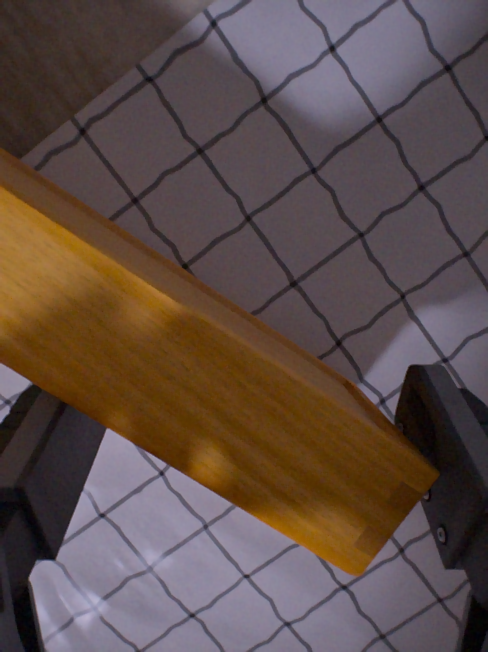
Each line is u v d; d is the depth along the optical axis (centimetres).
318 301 14.0
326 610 15.7
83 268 7.5
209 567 15.2
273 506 8.2
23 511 7.1
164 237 13.5
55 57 12.8
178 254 13.6
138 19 12.7
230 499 8.2
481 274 14.0
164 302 7.6
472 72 13.1
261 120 13.1
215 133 13.1
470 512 7.1
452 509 7.8
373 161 13.4
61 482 8.2
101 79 12.9
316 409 8.0
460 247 13.8
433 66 13.0
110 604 15.3
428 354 14.3
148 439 8.0
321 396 7.9
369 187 13.5
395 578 15.5
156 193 13.3
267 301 13.9
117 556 15.2
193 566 15.2
